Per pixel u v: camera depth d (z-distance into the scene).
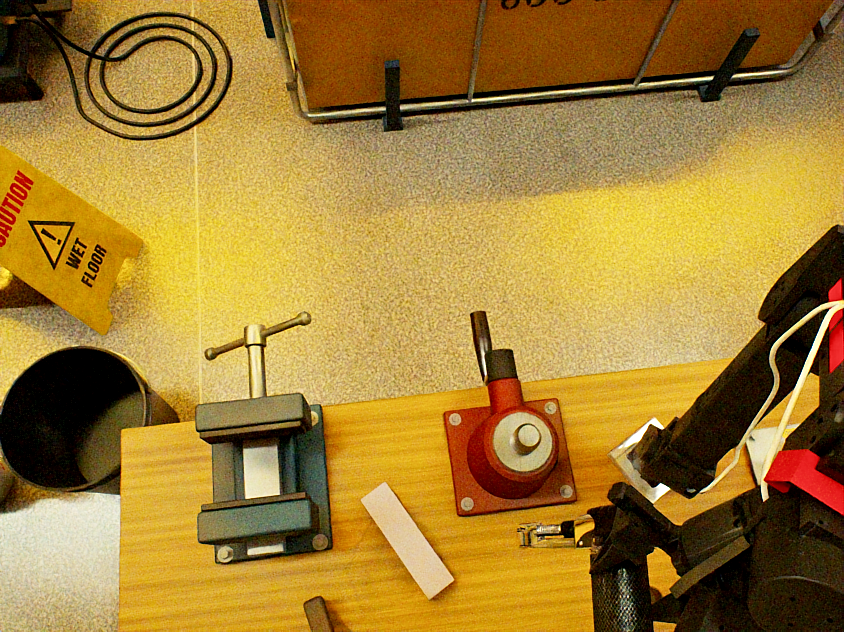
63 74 2.241
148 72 2.250
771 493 0.494
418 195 2.121
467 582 0.919
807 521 0.436
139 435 0.974
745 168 2.174
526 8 1.862
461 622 0.903
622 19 1.947
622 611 0.590
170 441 0.972
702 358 1.966
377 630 0.898
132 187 2.111
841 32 2.356
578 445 0.981
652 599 0.916
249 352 0.938
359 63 1.987
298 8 1.768
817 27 2.106
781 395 0.711
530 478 0.851
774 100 2.260
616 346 1.973
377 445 0.976
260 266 2.034
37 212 1.690
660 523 0.549
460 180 2.140
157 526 0.935
